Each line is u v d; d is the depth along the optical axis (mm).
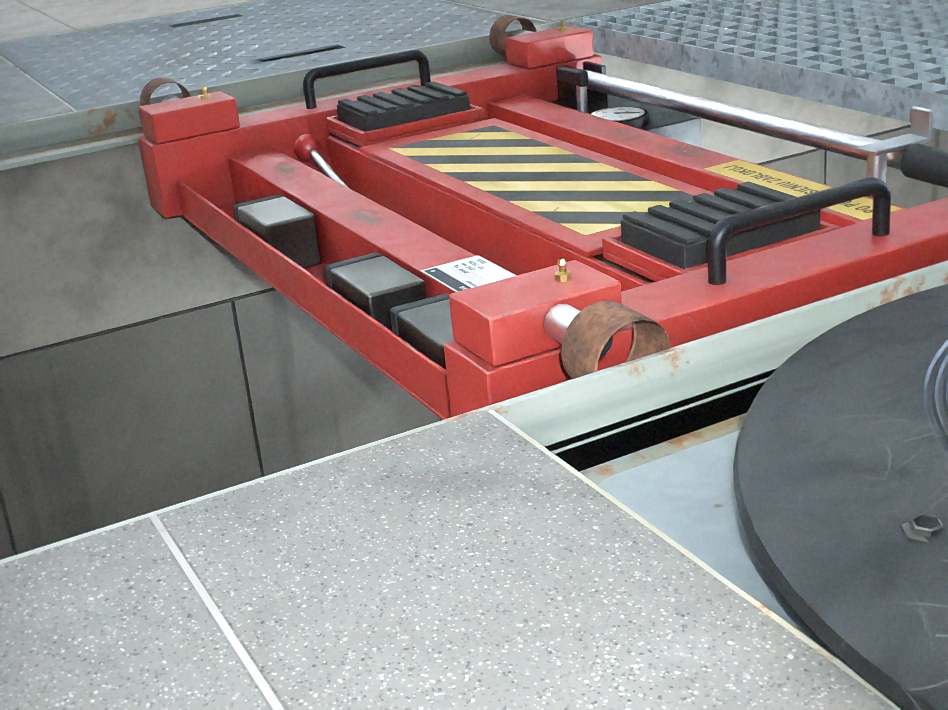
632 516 550
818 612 457
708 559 554
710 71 1425
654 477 622
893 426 539
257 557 546
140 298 1479
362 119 1337
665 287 846
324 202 1185
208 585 529
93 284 1448
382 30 1733
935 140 1995
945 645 426
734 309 824
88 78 1603
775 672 448
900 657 428
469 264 997
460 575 520
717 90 1770
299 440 1634
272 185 1264
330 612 504
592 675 455
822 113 1871
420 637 484
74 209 1413
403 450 622
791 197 950
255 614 508
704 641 467
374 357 963
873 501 498
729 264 874
